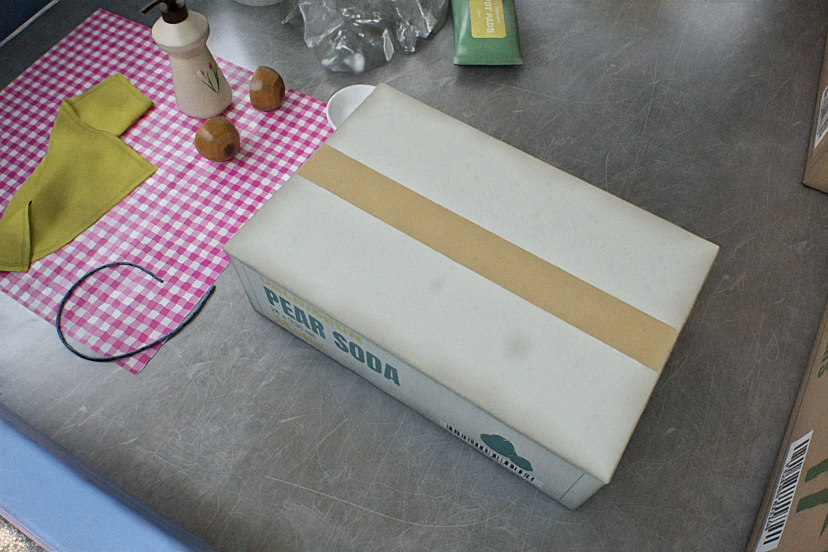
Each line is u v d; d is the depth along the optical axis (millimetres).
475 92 890
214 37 929
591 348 557
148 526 293
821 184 811
